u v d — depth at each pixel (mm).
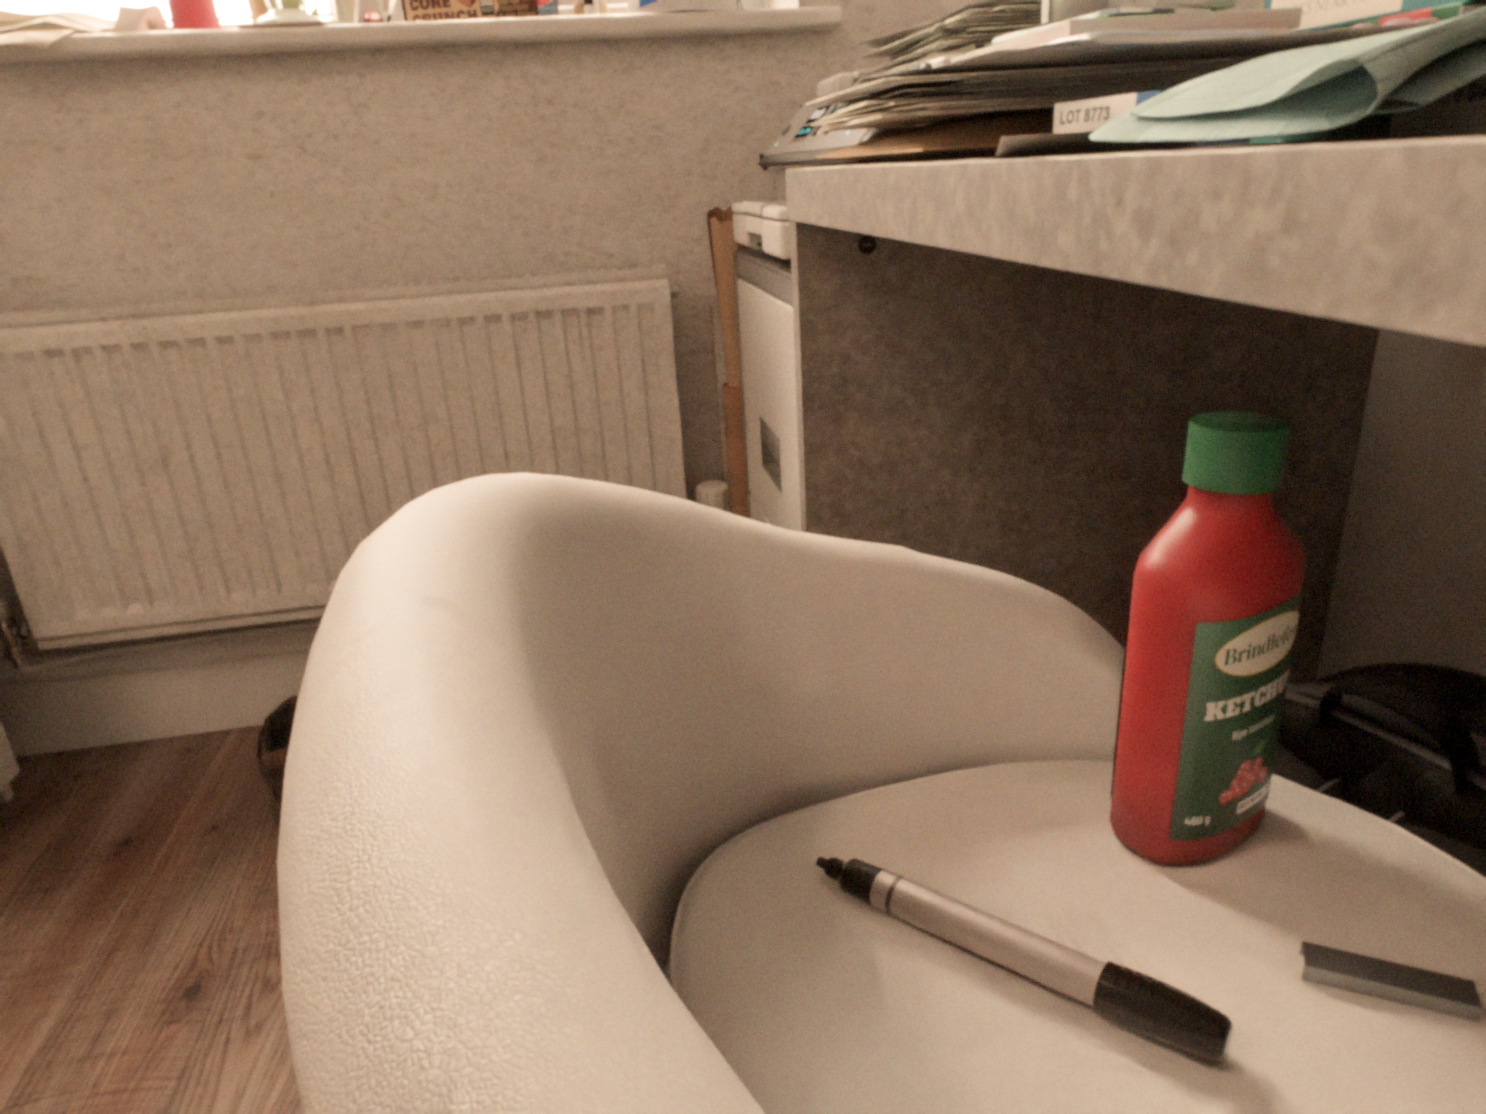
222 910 1121
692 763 444
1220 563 365
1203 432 366
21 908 1144
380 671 189
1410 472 949
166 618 1357
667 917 440
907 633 485
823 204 689
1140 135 336
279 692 1494
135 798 1343
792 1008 355
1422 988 338
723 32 1271
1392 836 428
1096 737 509
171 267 1277
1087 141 387
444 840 143
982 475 898
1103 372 882
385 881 138
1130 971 338
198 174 1245
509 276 1318
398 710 174
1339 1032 333
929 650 489
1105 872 412
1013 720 509
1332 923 378
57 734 1457
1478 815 566
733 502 1436
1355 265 227
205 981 1021
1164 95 361
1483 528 877
